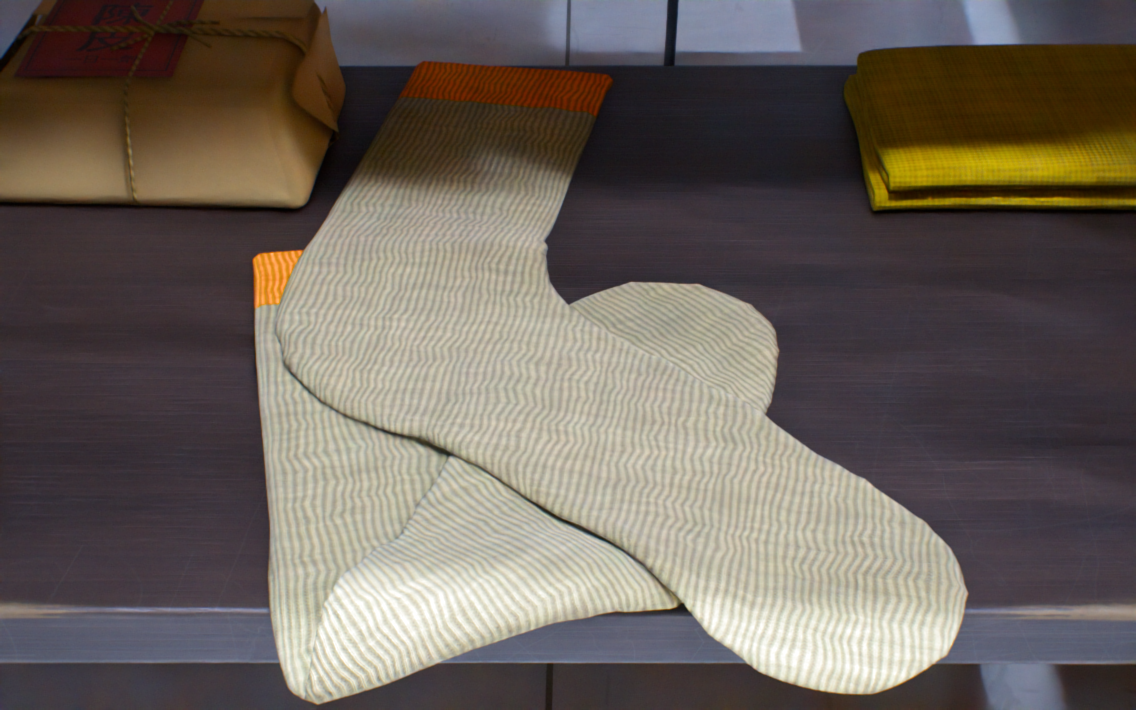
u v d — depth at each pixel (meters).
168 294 0.581
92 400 0.536
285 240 0.607
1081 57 0.670
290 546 0.478
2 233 0.611
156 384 0.542
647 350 0.549
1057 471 0.508
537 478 0.489
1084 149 0.614
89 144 0.612
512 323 0.555
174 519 0.492
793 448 0.509
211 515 0.494
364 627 0.439
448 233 0.592
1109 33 1.243
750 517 0.484
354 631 0.438
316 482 0.498
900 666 0.449
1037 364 0.549
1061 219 0.616
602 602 0.454
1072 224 0.613
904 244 0.604
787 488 0.495
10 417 0.529
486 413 0.512
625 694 0.747
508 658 0.472
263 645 0.470
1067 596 0.467
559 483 0.488
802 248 0.602
